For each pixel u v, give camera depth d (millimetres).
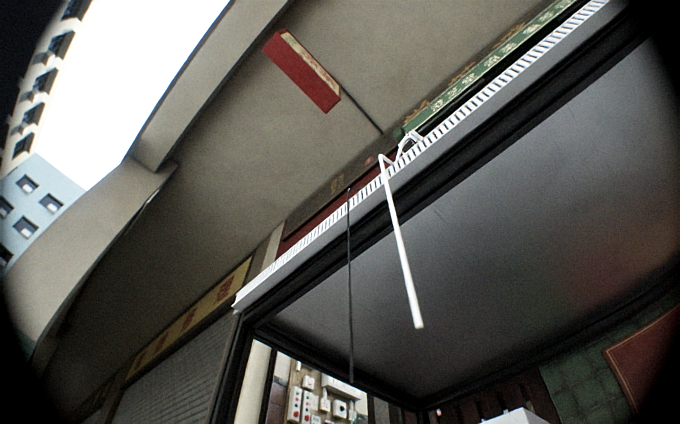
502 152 585
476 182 623
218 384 691
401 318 880
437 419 1225
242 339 779
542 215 673
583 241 721
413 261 749
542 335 956
